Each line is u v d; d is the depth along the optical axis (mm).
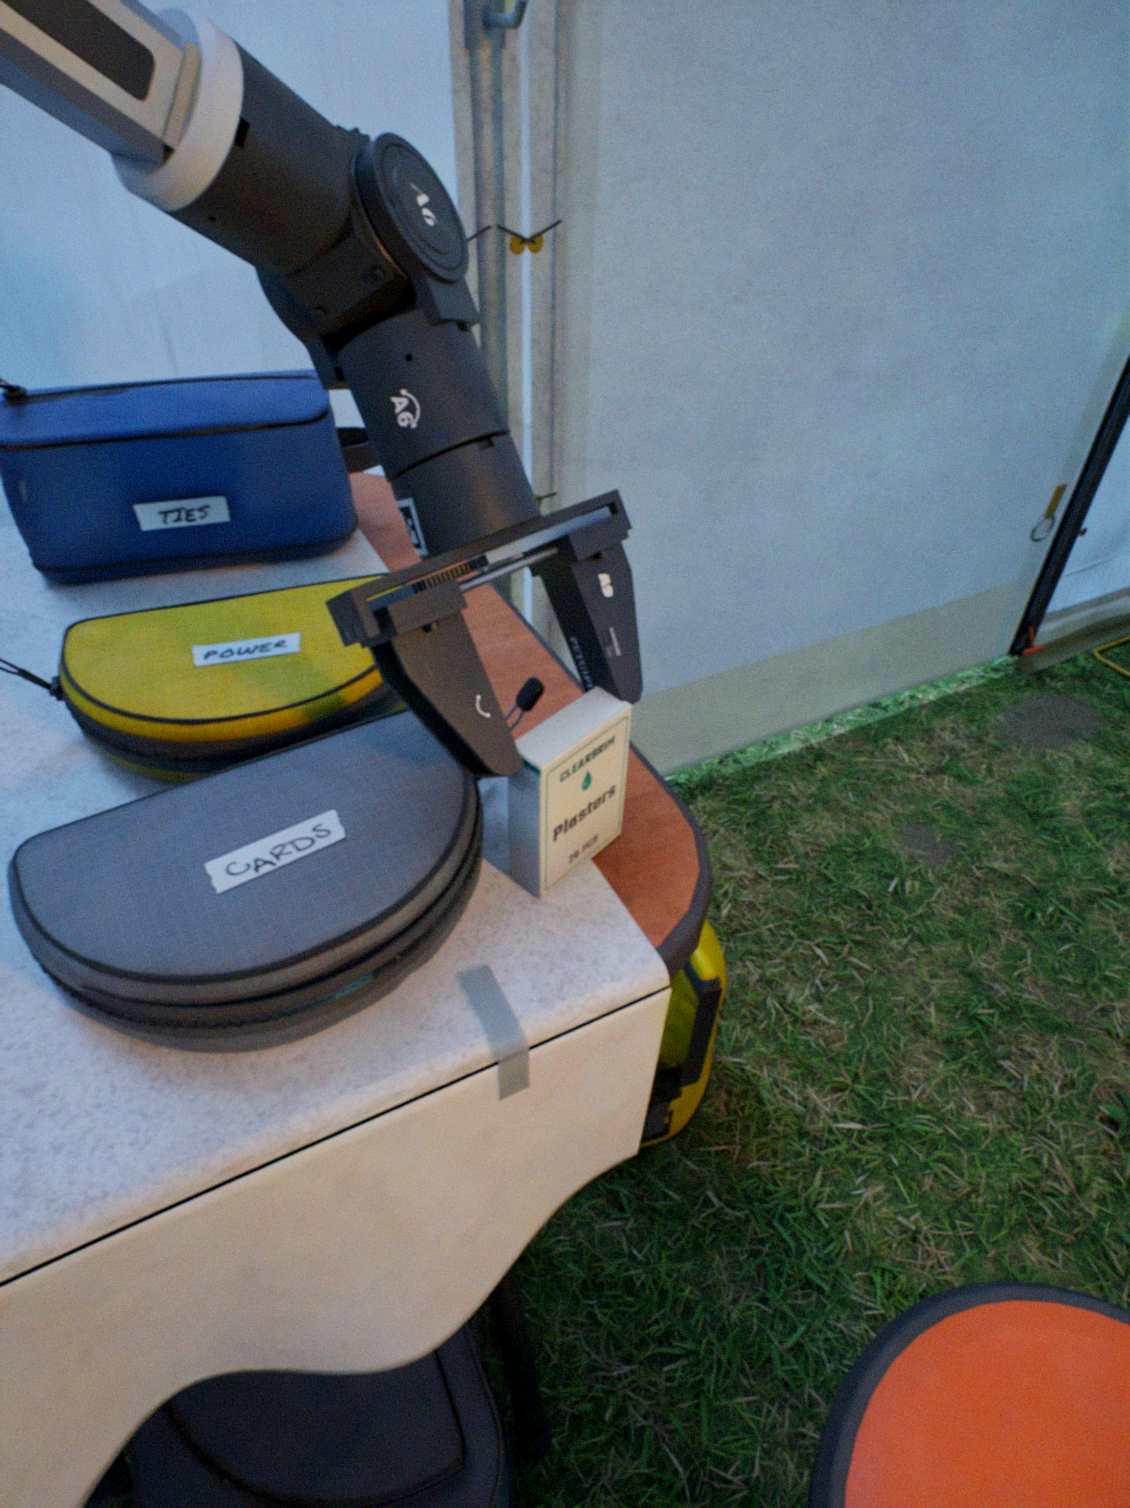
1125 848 1489
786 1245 1006
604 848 464
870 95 1006
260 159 293
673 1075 923
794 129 988
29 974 399
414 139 826
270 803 412
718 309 1075
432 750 442
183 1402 684
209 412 608
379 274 340
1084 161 1200
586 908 433
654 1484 837
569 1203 1039
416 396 354
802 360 1177
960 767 1640
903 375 1274
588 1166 501
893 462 1368
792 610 1461
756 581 1382
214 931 356
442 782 425
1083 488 1634
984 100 1078
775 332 1132
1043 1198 1052
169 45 266
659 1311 955
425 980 400
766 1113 1127
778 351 1151
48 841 391
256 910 364
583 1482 846
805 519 1352
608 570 417
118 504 622
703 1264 978
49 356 794
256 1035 357
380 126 808
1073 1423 512
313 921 361
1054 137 1156
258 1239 376
